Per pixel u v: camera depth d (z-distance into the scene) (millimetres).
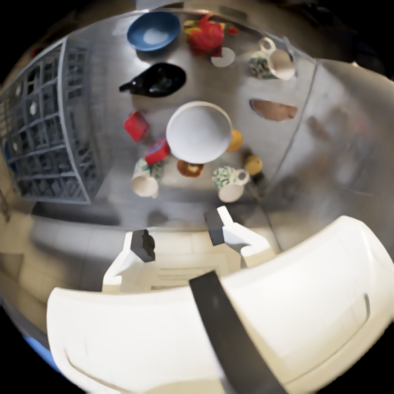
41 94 116
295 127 414
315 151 350
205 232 544
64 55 77
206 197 604
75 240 390
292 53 163
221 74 287
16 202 351
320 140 323
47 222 388
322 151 322
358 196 206
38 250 280
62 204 459
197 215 569
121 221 482
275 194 571
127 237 83
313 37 420
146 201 572
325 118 283
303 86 299
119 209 521
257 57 219
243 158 491
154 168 408
